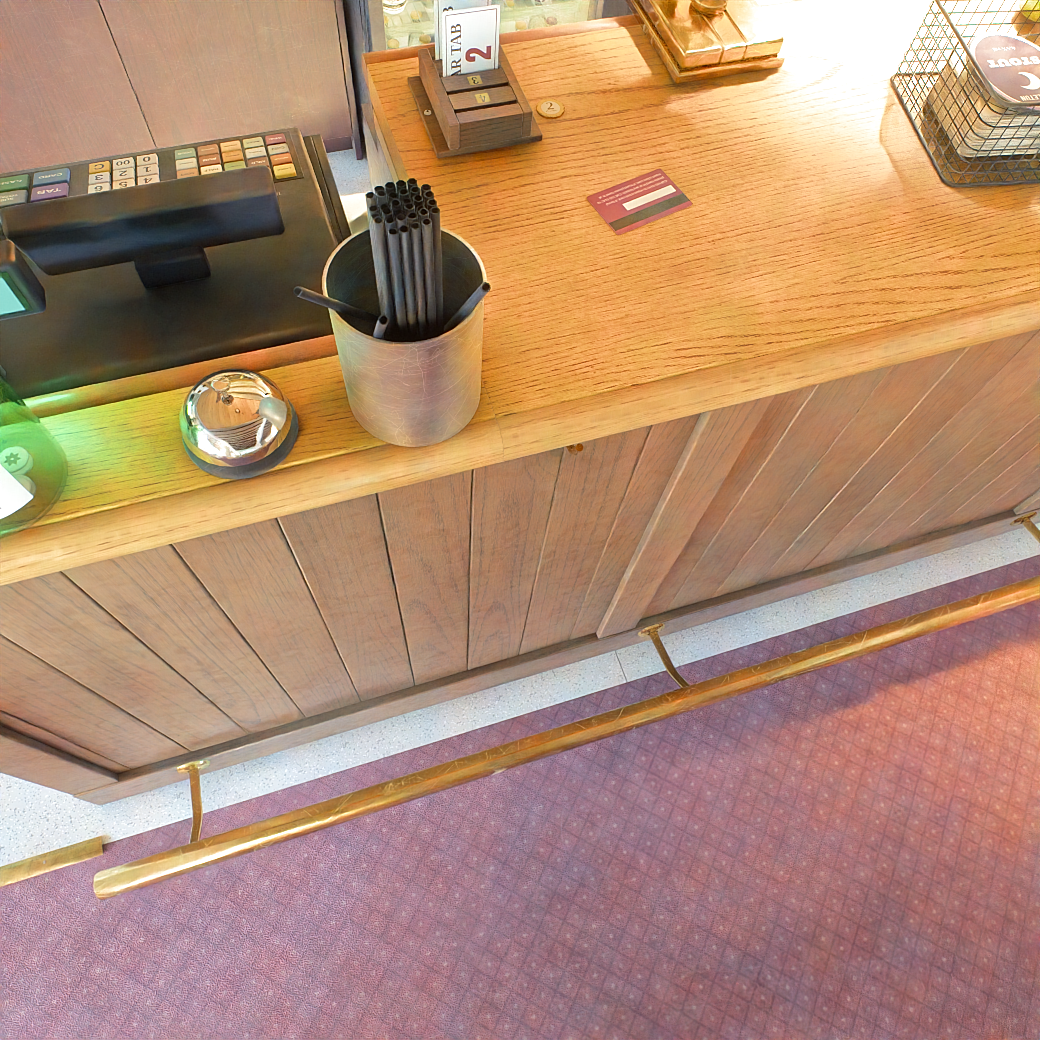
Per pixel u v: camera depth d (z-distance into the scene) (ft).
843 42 2.857
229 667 3.727
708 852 5.037
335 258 1.741
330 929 4.725
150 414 2.004
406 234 1.452
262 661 3.818
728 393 2.185
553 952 4.737
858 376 3.088
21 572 1.862
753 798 5.199
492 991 4.630
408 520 2.975
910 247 2.418
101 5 5.813
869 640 4.955
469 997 4.610
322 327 2.350
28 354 2.252
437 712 5.328
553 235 2.356
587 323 2.215
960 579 5.990
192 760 4.730
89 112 6.452
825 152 2.589
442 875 4.889
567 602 4.464
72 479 1.912
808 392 3.075
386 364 1.703
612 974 4.703
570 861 4.966
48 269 2.258
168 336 2.304
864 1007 4.705
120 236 2.178
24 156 6.600
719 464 3.302
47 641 2.927
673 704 4.706
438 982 4.635
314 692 4.472
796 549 4.967
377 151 2.938
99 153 6.774
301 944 4.682
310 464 1.970
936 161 2.581
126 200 2.085
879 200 2.502
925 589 5.937
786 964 4.782
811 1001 4.703
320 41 6.527
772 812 5.167
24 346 2.266
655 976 4.712
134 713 3.873
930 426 3.807
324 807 4.348
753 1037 4.604
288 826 4.290
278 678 4.077
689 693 4.741
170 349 2.280
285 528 2.740
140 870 4.155
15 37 5.822
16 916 4.663
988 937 4.910
